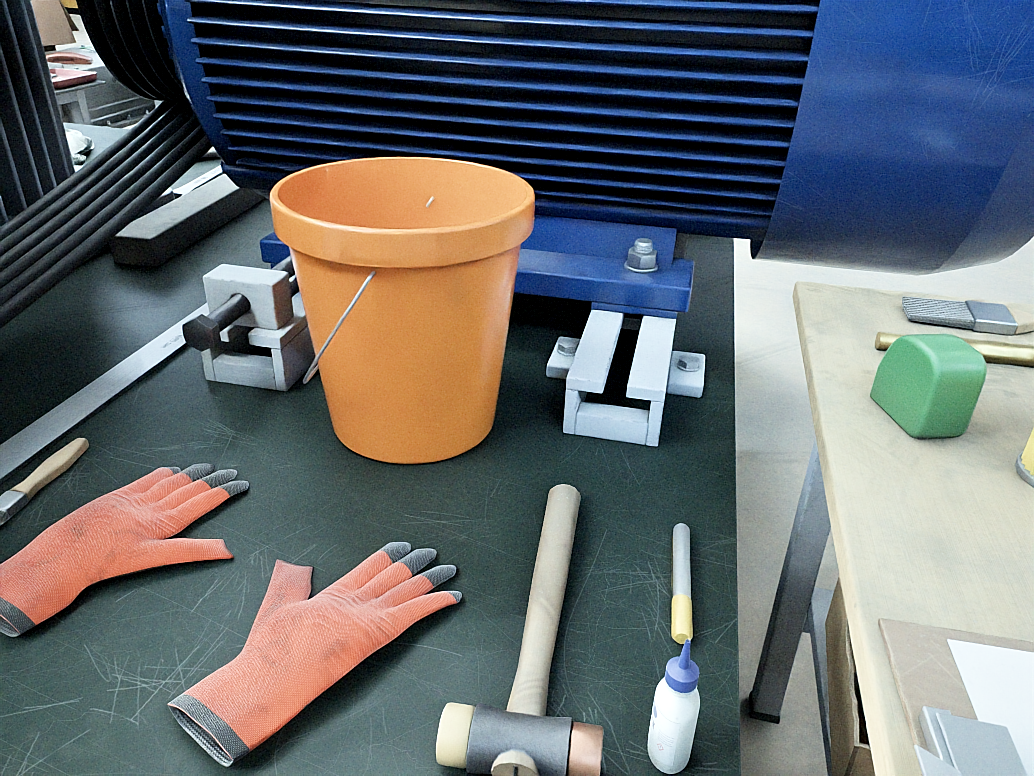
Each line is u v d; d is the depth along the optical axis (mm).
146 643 653
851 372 706
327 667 605
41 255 1040
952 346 595
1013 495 557
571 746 536
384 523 789
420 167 925
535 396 1011
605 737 589
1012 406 662
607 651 658
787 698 1139
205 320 893
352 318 769
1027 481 569
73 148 1901
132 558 710
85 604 688
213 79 1038
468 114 1014
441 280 746
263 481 842
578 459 893
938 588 475
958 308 806
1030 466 571
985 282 2535
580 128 969
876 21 837
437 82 970
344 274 742
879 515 533
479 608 694
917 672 416
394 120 1073
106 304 1208
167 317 1176
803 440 1718
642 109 955
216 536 766
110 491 821
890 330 783
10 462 849
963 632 441
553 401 1001
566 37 952
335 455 886
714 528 797
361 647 622
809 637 1238
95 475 843
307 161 1148
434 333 777
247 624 672
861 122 887
